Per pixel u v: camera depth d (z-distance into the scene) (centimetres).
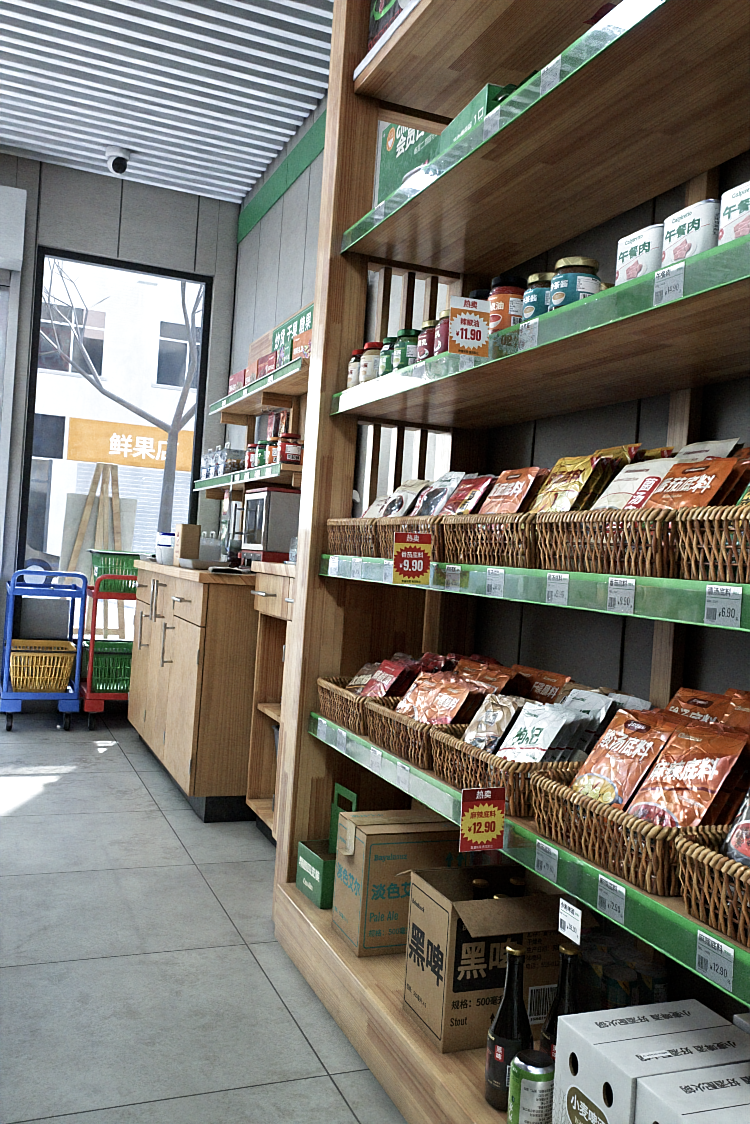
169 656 379.8
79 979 210.9
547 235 222.3
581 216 209.2
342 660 261.4
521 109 162.7
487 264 246.5
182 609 362.1
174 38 381.1
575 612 219.5
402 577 180.0
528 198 201.0
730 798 127.5
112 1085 171.4
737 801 127.0
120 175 519.6
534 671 212.8
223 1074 177.1
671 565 124.4
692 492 130.8
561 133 170.4
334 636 245.0
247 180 515.0
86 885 267.4
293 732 244.4
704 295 122.2
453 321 163.7
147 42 386.9
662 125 165.1
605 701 164.1
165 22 369.3
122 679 487.2
